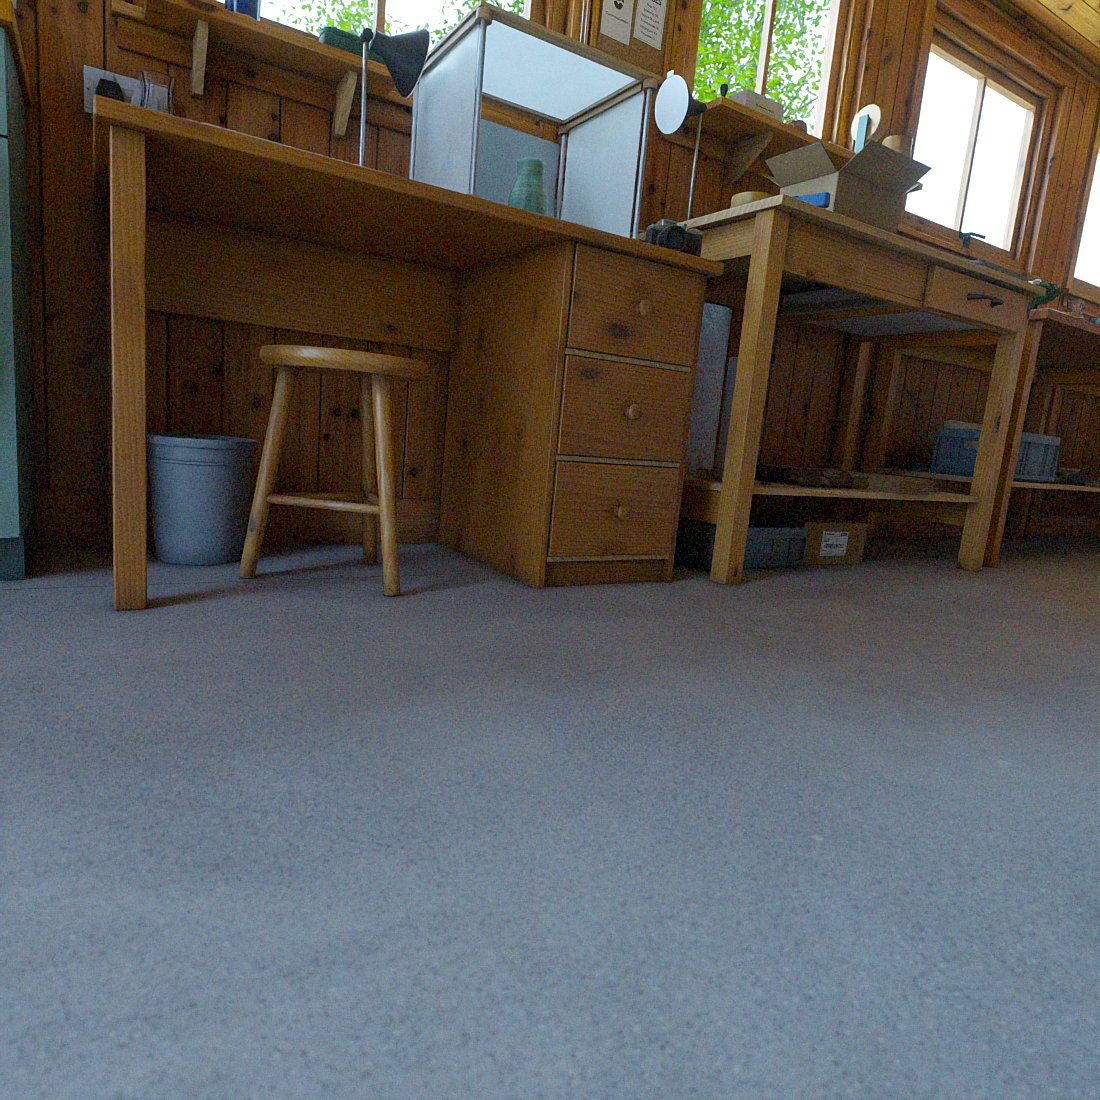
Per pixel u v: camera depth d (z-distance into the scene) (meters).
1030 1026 0.460
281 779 0.680
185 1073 0.377
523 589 1.550
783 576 1.984
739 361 1.741
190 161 1.168
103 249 1.521
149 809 0.612
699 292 1.635
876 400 2.871
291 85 1.636
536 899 0.541
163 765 0.687
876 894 0.584
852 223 1.745
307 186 1.246
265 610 1.224
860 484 2.182
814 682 1.103
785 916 0.547
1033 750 0.913
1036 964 0.519
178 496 1.464
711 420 2.089
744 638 1.317
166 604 1.208
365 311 1.760
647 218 2.209
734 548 1.783
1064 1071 0.428
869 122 2.448
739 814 0.691
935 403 3.153
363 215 1.399
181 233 1.533
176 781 0.660
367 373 1.371
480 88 1.400
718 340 2.046
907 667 1.226
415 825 0.624
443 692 0.931
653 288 1.568
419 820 0.632
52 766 0.667
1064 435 3.798
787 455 2.726
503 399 1.680
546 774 0.736
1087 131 3.382
